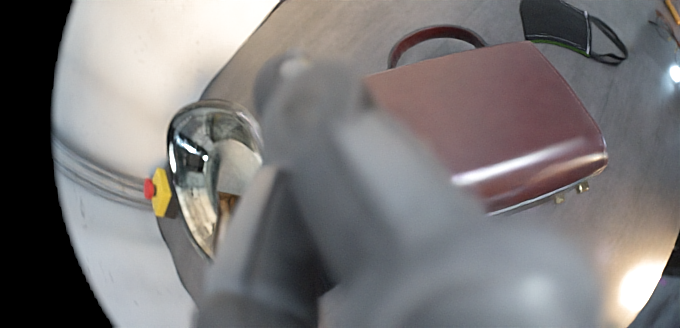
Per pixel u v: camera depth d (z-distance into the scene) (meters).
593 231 0.196
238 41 0.374
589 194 0.212
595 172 0.145
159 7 0.189
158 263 0.207
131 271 0.117
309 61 0.052
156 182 0.256
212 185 0.290
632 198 0.195
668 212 0.168
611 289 0.161
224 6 0.306
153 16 0.188
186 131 0.280
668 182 0.182
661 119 0.213
